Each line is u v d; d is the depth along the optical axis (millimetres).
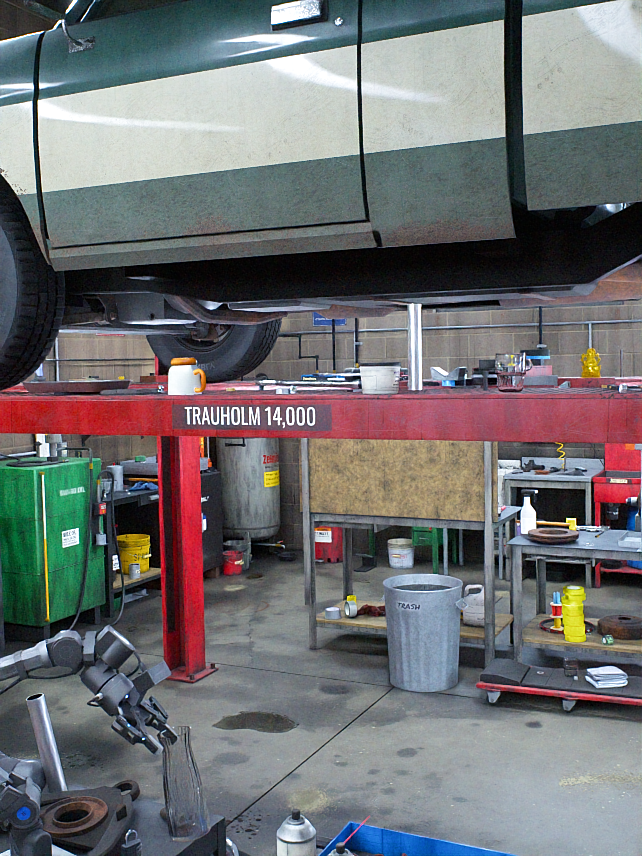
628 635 5676
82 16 3111
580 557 5689
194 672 5848
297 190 2722
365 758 4595
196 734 4937
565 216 2910
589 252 2831
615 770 4402
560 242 2865
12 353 3289
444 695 5444
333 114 2642
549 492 8660
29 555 6552
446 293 3130
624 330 8297
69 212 3068
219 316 3810
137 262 3044
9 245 3235
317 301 3426
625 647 5529
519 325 8660
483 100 2464
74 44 3019
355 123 2618
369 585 8184
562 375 8546
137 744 4820
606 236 2808
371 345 9306
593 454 8474
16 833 1937
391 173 2597
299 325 9622
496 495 5758
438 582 5854
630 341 8281
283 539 9851
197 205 2868
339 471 6190
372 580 8371
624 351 8307
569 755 4581
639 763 4473
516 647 5769
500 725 4977
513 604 5761
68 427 2950
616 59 2318
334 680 5740
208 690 5606
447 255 3016
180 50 2847
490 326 8774
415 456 5962
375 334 9281
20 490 6549
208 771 4481
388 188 2610
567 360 8519
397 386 2557
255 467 9182
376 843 2003
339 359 9462
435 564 8485
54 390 3022
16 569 6609
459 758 4573
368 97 2594
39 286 3285
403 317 9149
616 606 7324
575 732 4862
